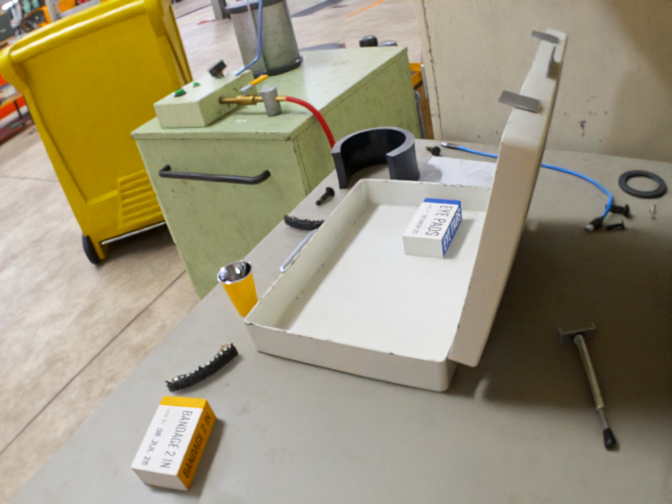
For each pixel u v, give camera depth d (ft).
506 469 1.451
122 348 7.050
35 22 49.119
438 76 3.298
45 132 7.628
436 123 3.519
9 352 7.435
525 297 2.064
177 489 1.618
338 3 28.946
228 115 5.051
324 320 2.196
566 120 3.007
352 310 2.213
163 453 1.635
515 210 1.247
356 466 1.591
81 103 7.632
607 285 1.995
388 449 1.621
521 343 1.867
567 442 1.465
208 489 1.604
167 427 1.732
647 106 2.658
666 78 2.495
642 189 2.498
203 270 6.159
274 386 1.957
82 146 7.989
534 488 1.366
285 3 5.747
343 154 3.106
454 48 3.127
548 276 2.133
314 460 1.641
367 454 1.622
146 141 5.351
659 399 1.475
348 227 2.744
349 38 19.998
